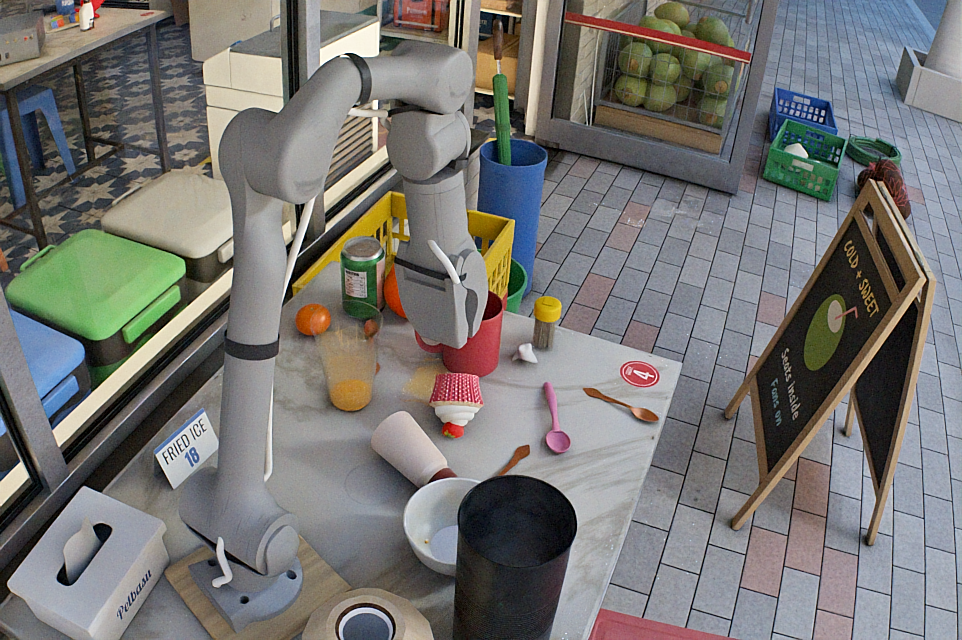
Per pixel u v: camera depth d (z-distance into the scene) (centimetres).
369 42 209.3
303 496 89.5
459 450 97.8
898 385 159.5
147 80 401.0
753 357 239.4
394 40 469.3
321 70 59.1
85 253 161.8
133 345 153.8
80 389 140.3
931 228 329.8
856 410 199.4
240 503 67.6
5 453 122.8
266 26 375.8
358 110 70.9
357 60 61.8
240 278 60.5
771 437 181.6
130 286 153.4
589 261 275.6
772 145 338.3
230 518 67.5
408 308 90.3
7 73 205.7
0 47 207.7
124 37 247.4
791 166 336.2
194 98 378.5
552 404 104.0
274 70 182.6
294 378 105.7
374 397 104.1
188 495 69.6
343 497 90.1
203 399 100.7
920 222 333.0
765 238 301.8
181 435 88.6
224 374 64.3
